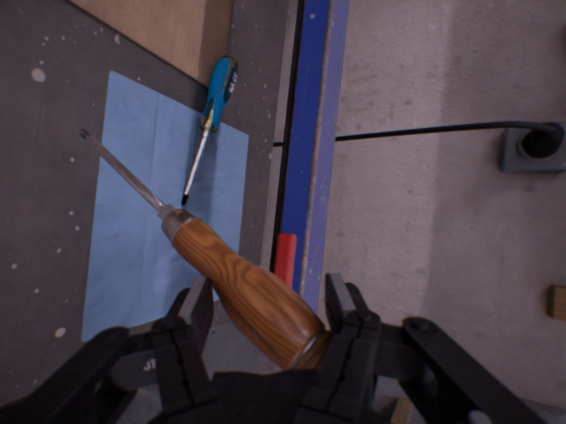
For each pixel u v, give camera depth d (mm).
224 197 516
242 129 546
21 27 270
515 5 537
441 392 102
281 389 96
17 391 287
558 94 503
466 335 529
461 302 536
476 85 551
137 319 390
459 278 540
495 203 526
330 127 275
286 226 260
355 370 94
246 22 534
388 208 596
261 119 595
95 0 316
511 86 530
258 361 247
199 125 455
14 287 279
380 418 87
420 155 580
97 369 105
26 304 288
